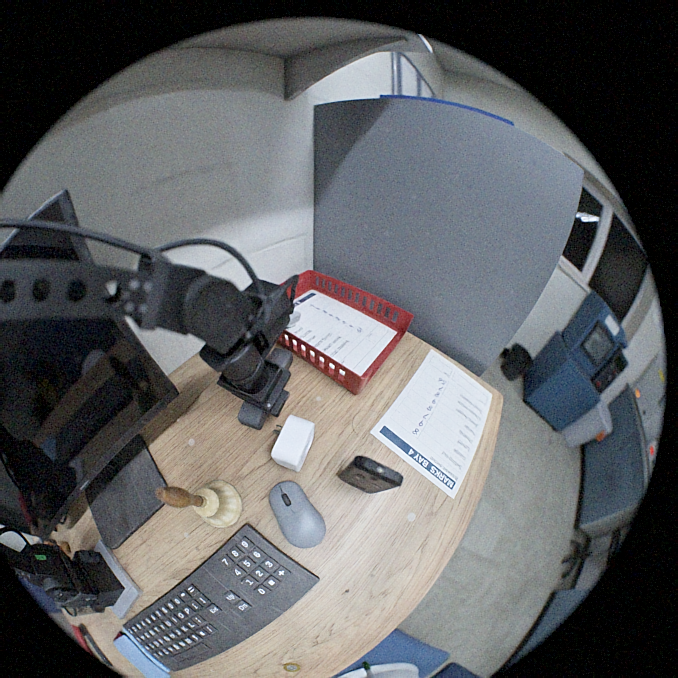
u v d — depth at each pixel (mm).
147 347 350
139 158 116
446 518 241
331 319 527
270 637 122
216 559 199
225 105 121
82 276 61
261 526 253
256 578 189
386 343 475
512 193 140
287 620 149
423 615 403
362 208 390
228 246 157
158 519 235
